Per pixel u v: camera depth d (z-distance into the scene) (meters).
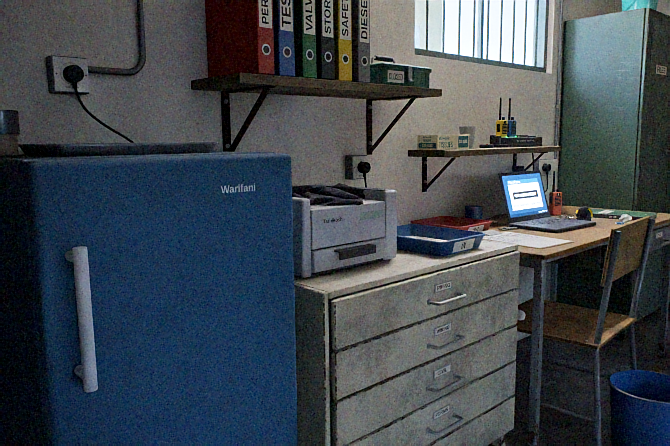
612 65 3.085
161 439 1.099
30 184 0.909
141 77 1.633
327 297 1.383
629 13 2.995
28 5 1.422
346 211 1.577
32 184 0.907
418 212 2.536
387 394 1.544
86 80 1.489
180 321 1.102
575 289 3.370
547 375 2.773
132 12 1.597
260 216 1.205
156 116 1.674
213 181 1.121
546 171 3.157
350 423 1.456
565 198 3.357
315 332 1.412
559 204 2.913
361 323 1.447
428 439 1.693
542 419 2.341
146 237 1.039
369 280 1.494
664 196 3.348
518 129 3.036
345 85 1.805
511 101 2.963
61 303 0.950
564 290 3.421
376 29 2.250
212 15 1.712
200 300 1.127
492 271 1.842
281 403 1.295
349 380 1.438
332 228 1.547
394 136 2.381
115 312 1.013
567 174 3.332
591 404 2.466
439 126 2.578
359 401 1.471
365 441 1.502
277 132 1.974
